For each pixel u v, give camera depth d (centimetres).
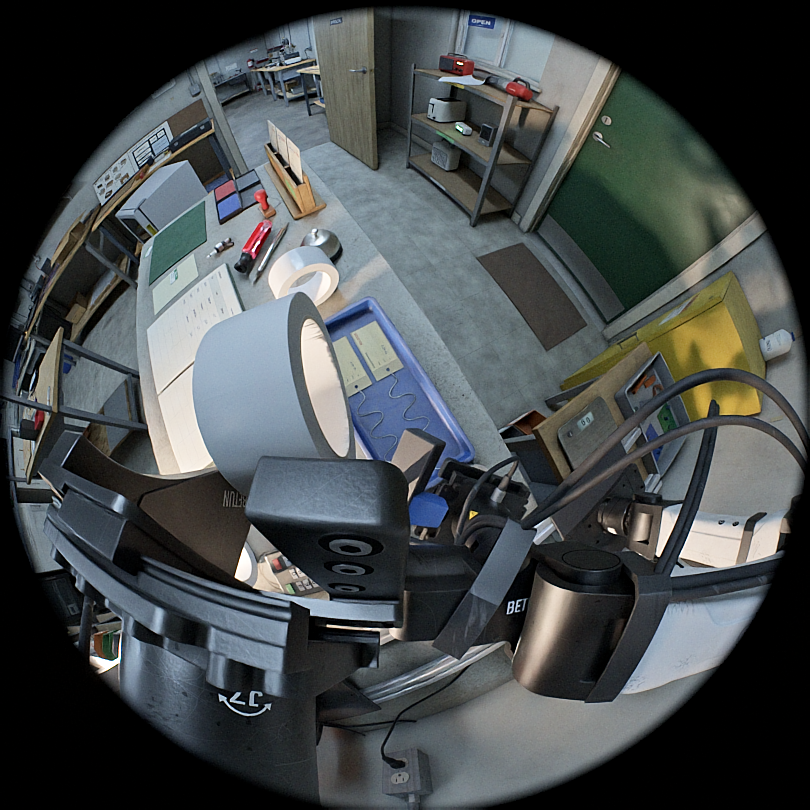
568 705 19.9
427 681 31.1
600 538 34.6
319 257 35.9
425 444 20.9
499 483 26.0
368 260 46.4
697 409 60.2
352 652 5.6
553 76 44.1
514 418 139.4
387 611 5.9
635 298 117.1
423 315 44.6
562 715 18.3
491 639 11.7
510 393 141.6
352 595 5.9
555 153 92.9
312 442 9.8
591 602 7.5
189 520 7.6
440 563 14.7
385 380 42.2
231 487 10.7
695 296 64.6
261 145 185.8
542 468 114.5
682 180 41.5
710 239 48.0
